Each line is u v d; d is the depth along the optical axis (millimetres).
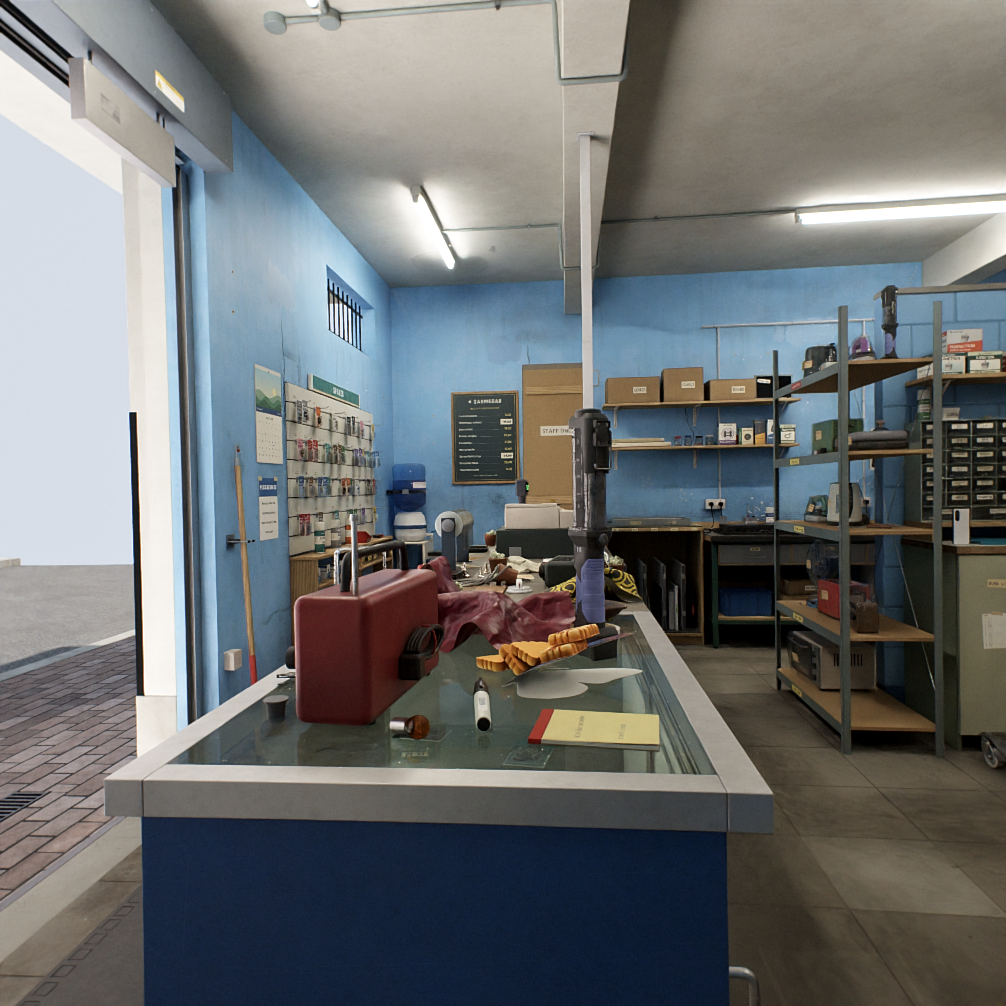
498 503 5897
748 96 3127
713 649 4987
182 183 2856
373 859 588
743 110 3242
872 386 5593
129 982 1703
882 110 3277
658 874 566
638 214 4440
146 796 601
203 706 2949
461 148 3542
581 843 571
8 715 3799
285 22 2556
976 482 3474
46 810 2652
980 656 3033
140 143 2297
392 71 2890
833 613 3417
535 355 5838
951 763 2935
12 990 1699
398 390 5954
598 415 979
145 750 2978
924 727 3013
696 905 564
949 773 2835
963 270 4969
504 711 1374
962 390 3477
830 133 3475
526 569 1970
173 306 2920
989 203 4301
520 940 578
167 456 2938
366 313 5456
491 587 1679
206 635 2941
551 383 3989
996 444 3317
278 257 3628
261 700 832
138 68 2255
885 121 3376
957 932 1849
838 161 3778
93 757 3167
